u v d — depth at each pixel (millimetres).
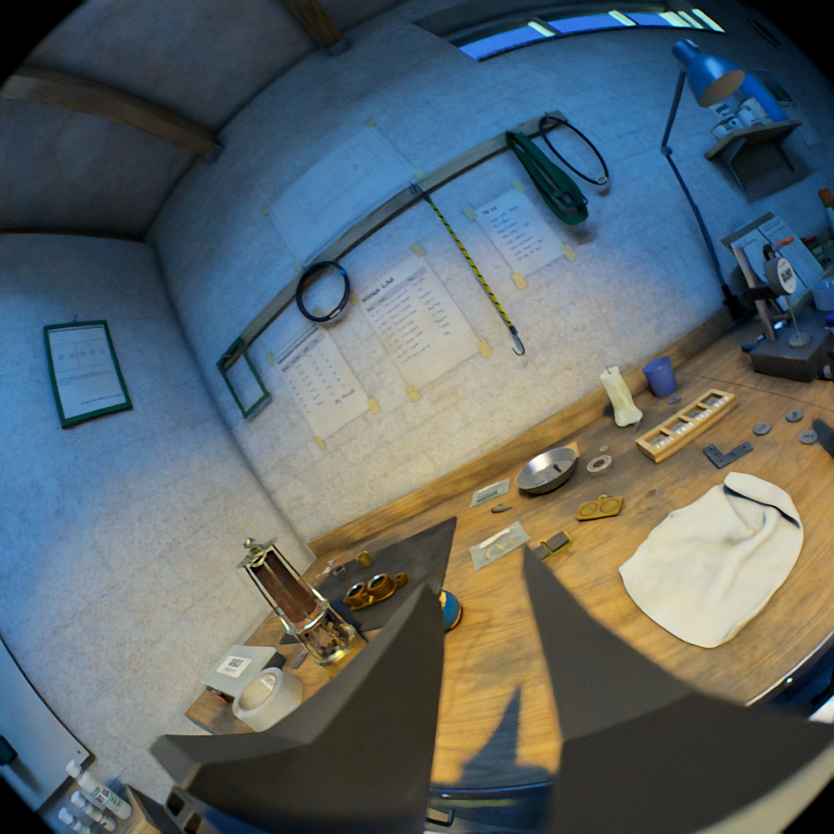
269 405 907
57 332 437
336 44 487
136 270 778
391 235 702
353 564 748
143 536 543
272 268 795
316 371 838
